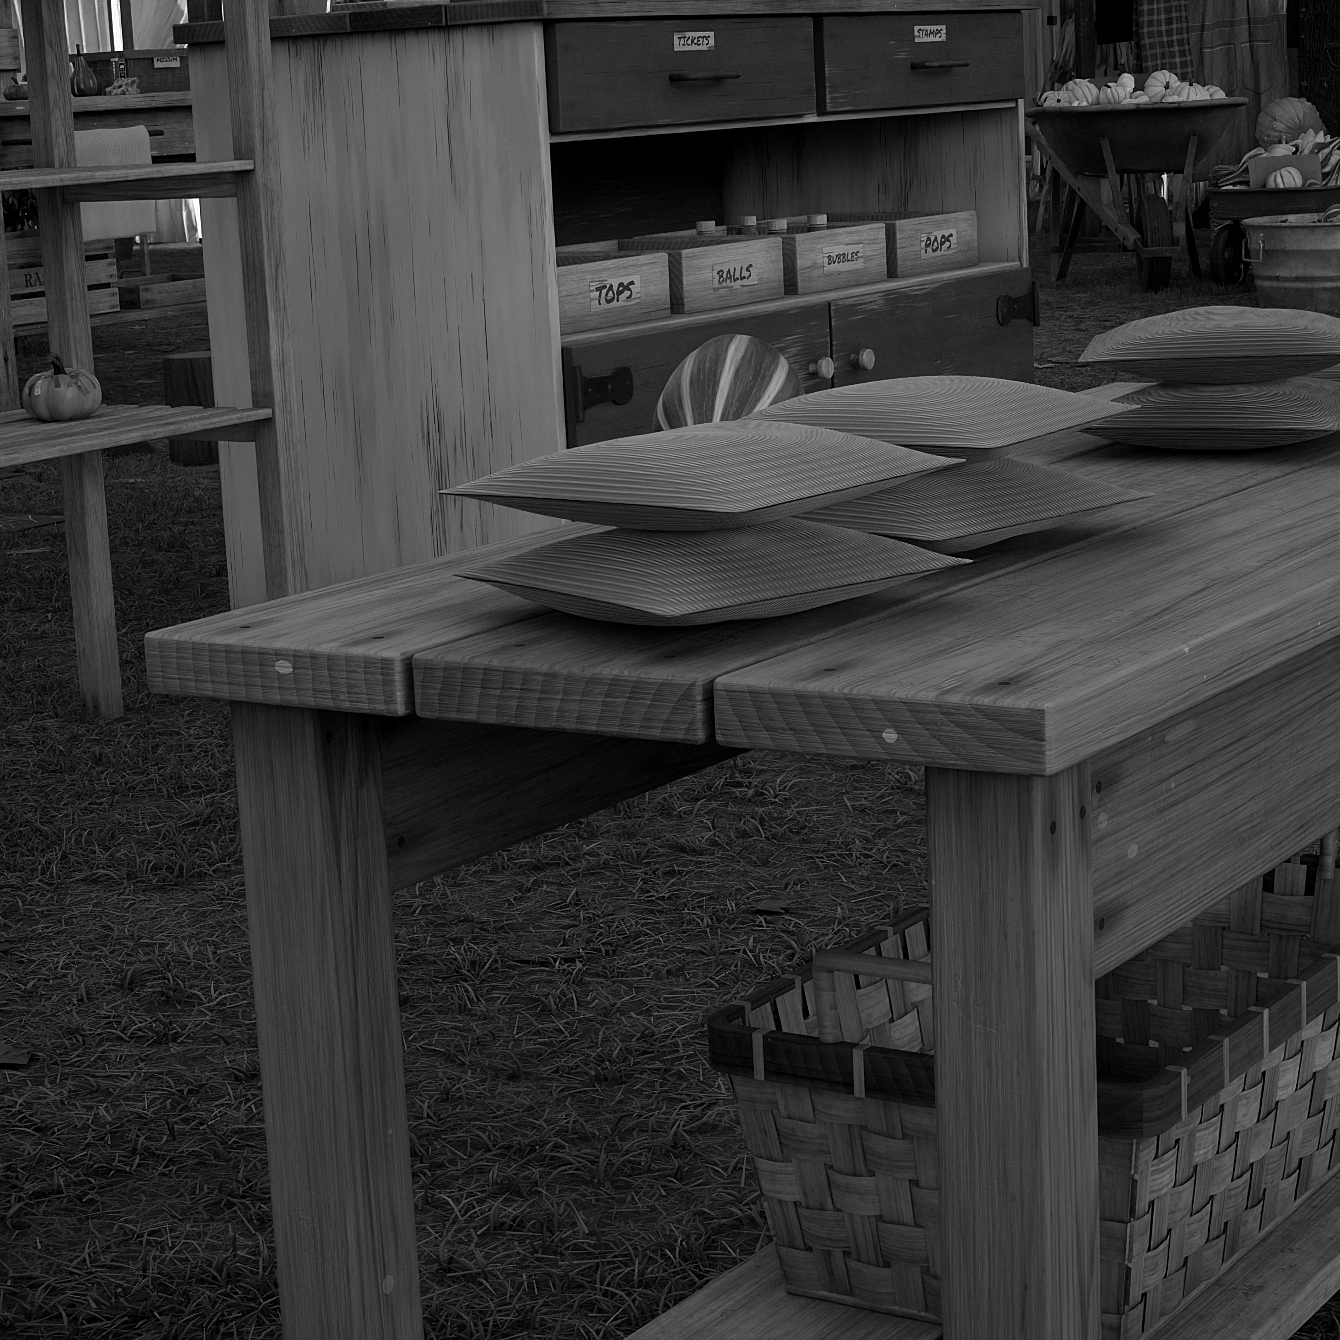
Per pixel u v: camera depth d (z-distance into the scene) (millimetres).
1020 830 1013
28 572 5171
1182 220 9826
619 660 1081
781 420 1260
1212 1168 1377
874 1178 1374
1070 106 9706
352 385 4076
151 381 8596
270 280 3606
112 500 6015
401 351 4017
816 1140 1383
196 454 6574
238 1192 2180
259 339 3625
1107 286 9849
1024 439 1215
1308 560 1216
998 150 4946
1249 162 9614
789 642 1099
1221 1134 1377
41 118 3758
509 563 1164
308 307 4093
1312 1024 1450
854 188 5112
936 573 1230
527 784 1328
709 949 2741
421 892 2986
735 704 1038
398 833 1254
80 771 3597
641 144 5042
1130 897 1105
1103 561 1239
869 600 1176
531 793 1331
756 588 1091
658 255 4153
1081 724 991
